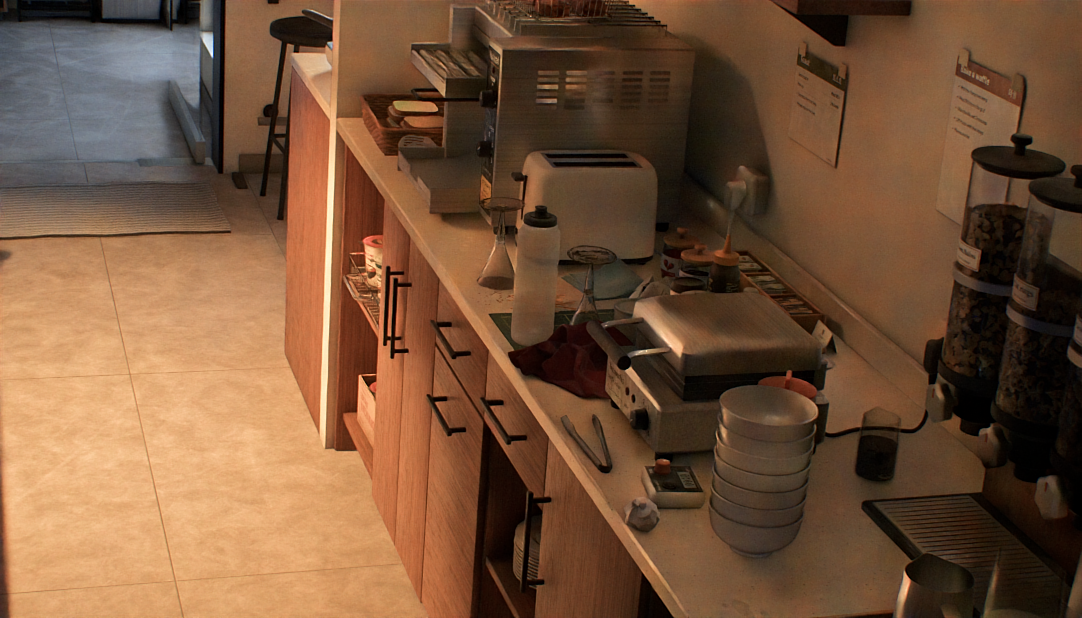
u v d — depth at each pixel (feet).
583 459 9.138
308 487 15.188
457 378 11.745
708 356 9.000
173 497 14.845
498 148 12.104
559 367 10.076
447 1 14.850
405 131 13.897
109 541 14.082
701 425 9.090
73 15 30.770
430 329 12.363
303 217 16.554
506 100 12.005
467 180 12.915
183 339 18.012
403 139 13.784
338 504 14.939
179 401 16.620
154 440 15.818
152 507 14.656
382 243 14.963
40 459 15.316
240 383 17.101
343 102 14.892
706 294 9.682
